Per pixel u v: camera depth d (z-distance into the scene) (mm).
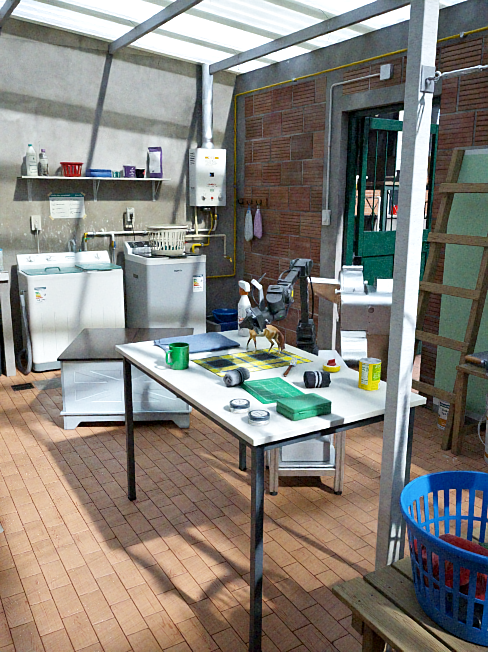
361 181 4592
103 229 5322
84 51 4956
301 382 2171
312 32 4098
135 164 5366
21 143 4844
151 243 5094
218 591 2177
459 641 1324
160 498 2834
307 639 1946
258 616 1844
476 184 3347
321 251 4859
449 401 3354
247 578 2251
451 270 3720
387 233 4849
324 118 4654
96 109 5097
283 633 1972
